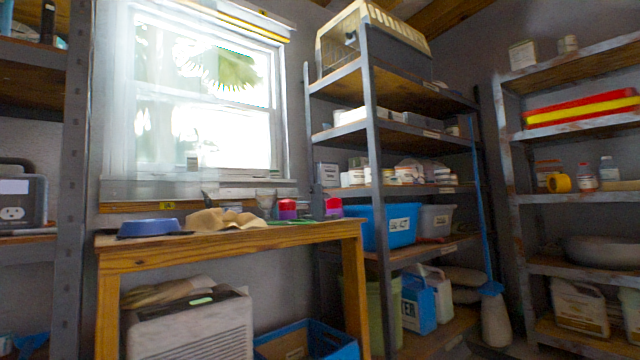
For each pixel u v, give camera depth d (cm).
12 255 47.9
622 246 117.0
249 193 127.2
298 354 118.7
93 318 91.0
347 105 174.2
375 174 113.1
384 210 112.4
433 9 204.4
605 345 118.6
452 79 212.9
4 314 79.2
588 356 117.9
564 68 140.0
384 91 161.0
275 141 149.7
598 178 149.3
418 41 154.9
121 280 96.8
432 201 219.2
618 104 119.7
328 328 116.4
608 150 146.7
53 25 60.0
